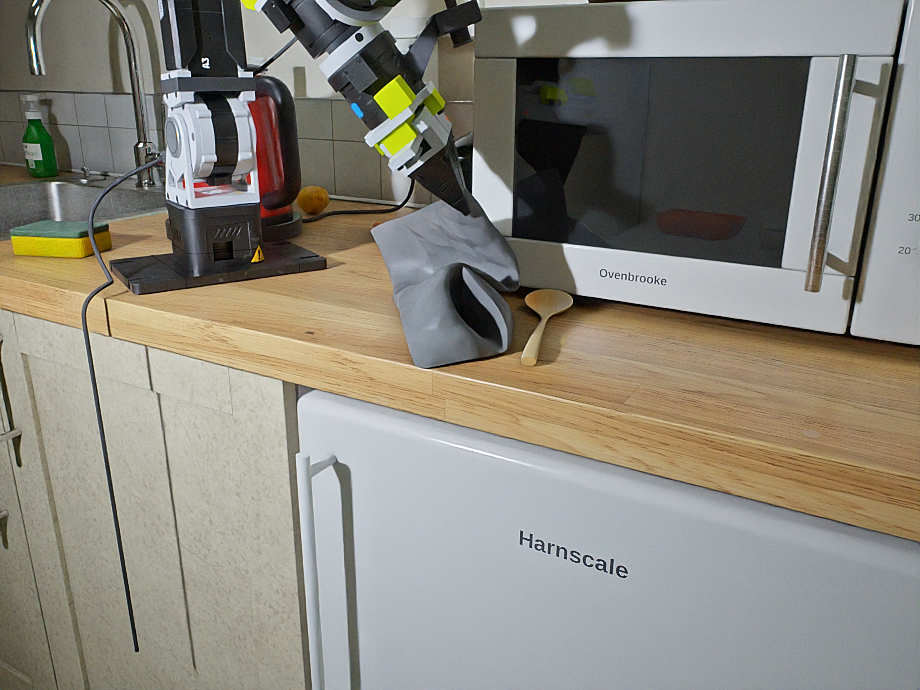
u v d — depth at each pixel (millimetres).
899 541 480
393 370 597
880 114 563
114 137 1614
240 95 794
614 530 560
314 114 1338
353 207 1284
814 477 457
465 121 1196
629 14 631
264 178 995
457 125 1205
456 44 603
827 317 620
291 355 648
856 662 496
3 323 939
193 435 825
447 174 605
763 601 517
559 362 595
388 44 580
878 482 439
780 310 637
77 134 1672
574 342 640
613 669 596
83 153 1679
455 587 656
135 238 1031
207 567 880
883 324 601
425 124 558
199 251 810
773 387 550
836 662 503
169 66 766
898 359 607
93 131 1643
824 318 621
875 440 471
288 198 968
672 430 494
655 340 646
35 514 1033
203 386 781
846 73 529
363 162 1314
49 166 1615
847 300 609
